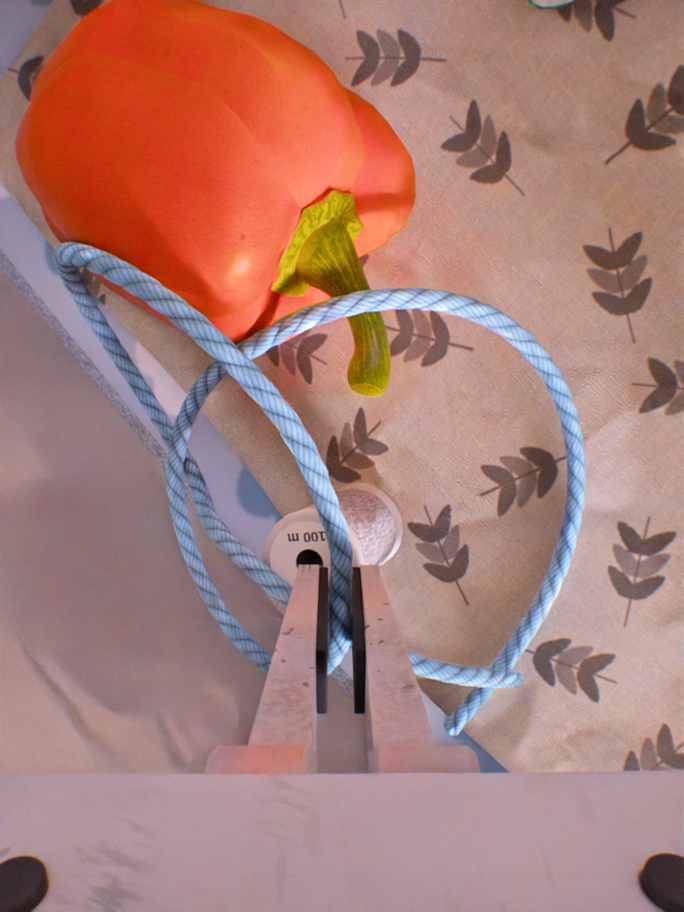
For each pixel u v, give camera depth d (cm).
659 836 7.6
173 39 14.9
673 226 18.2
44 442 27.6
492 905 6.8
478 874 7.1
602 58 18.3
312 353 21.4
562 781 8.3
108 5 15.6
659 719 19.4
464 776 8.4
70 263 15.4
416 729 11.1
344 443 21.4
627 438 19.0
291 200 15.0
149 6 15.2
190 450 23.2
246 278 14.8
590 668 19.8
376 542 18.4
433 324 20.3
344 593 15.5
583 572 19.7
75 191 14.9
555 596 19.6
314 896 6.9
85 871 7.2
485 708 20.9
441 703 21.3
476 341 20.0
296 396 21.7
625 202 18.4
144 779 8.3
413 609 21.2
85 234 15.2
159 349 22.9
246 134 14.4
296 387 21.6
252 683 26.9
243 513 22.8
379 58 20.0
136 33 15.1
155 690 23.0
